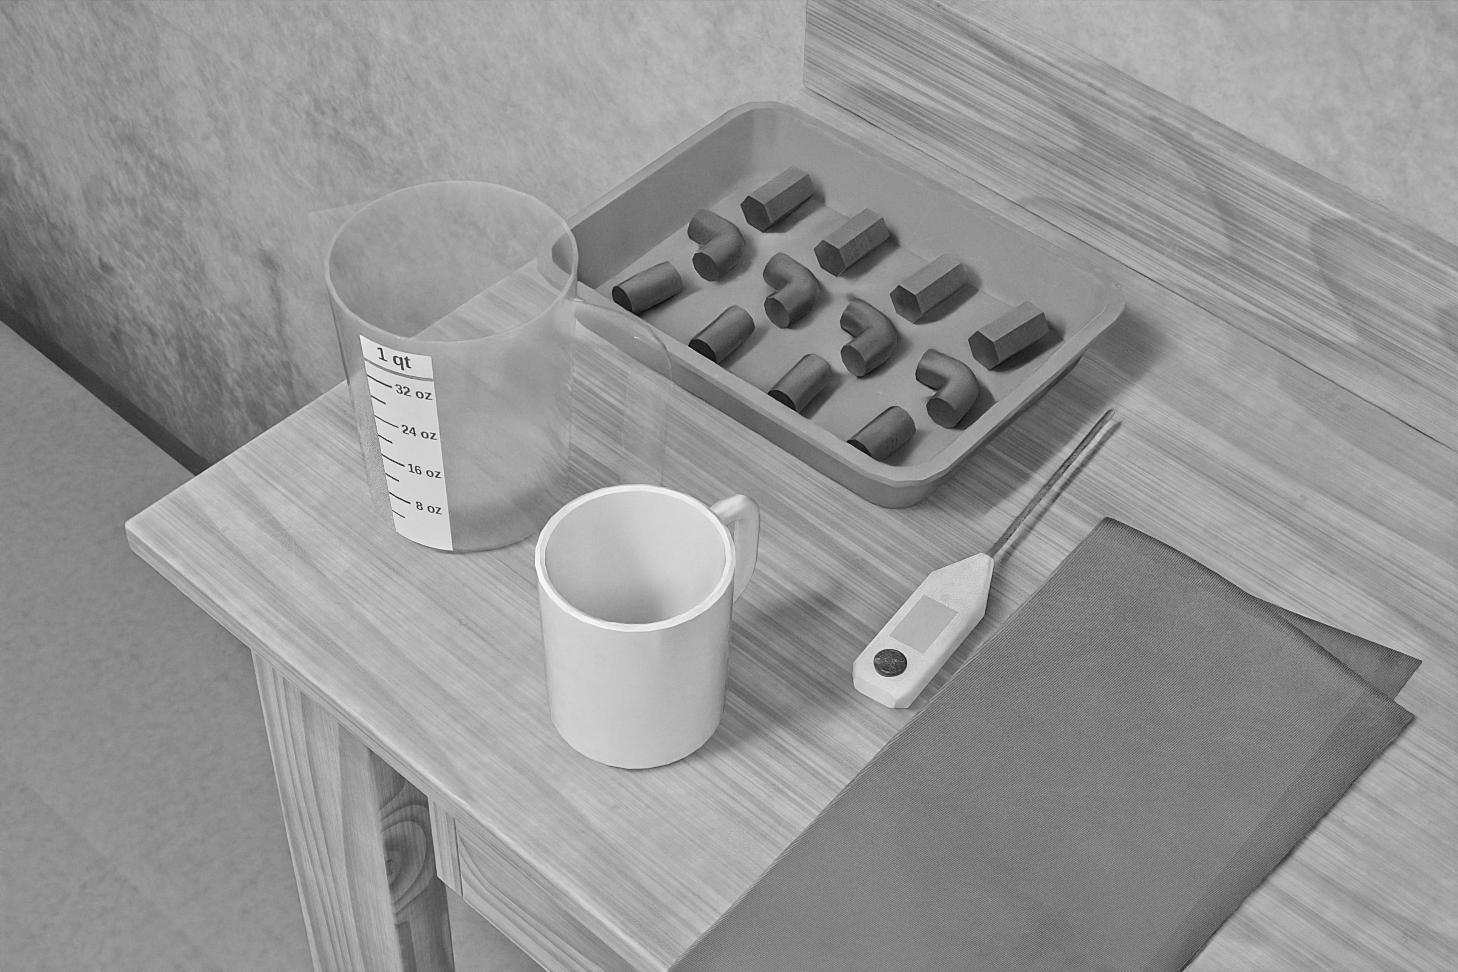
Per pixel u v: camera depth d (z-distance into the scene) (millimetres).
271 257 1969
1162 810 972
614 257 1201
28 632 2204
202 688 2161
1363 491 1112
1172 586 1061
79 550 2279
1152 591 1058
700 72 1426
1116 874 949
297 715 1138
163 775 2090
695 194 1234
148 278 2172
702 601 996
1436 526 1096
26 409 2416
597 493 965
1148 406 1149
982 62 1217
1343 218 1102
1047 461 1121
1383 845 966
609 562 995
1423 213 1098
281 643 1029
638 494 969
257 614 1041
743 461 1116
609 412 1137
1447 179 1077
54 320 2396
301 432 1122
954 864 951
